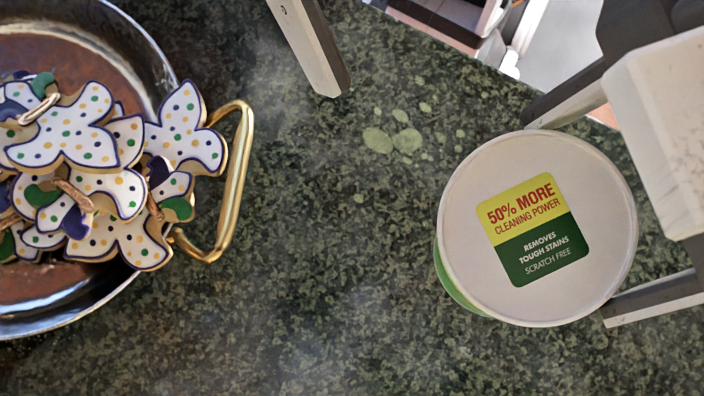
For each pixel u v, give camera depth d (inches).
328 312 28.04
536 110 13.54
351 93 29.64
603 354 27.93
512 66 43.56
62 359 27.55
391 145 29.28
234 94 29.55
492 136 29.41
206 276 28.21
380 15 30.27
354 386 27.55
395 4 41.04
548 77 61.63
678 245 28.74
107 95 26.34
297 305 28.07
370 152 29.21
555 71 61.74
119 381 27.44
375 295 28.18
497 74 29.89
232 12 30.19
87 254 26.71
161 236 26.66
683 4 10.69
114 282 27.34
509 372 27.74
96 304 26.52
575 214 13.54
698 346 28.04
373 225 28.68
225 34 30.01
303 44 14.29
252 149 29.15
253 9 30.23
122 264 27.94
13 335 26.28
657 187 7.75
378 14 30.28
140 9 30.14
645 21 10.95
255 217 28.66
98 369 27.51
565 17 62.64
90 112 26.01
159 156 26.75
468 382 27.65
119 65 29.52
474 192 13.67
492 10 39.93
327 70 14.21
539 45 62.14
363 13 30.28
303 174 29.00
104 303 26.61
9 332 26.53
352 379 27.60
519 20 55.44
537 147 13.66
